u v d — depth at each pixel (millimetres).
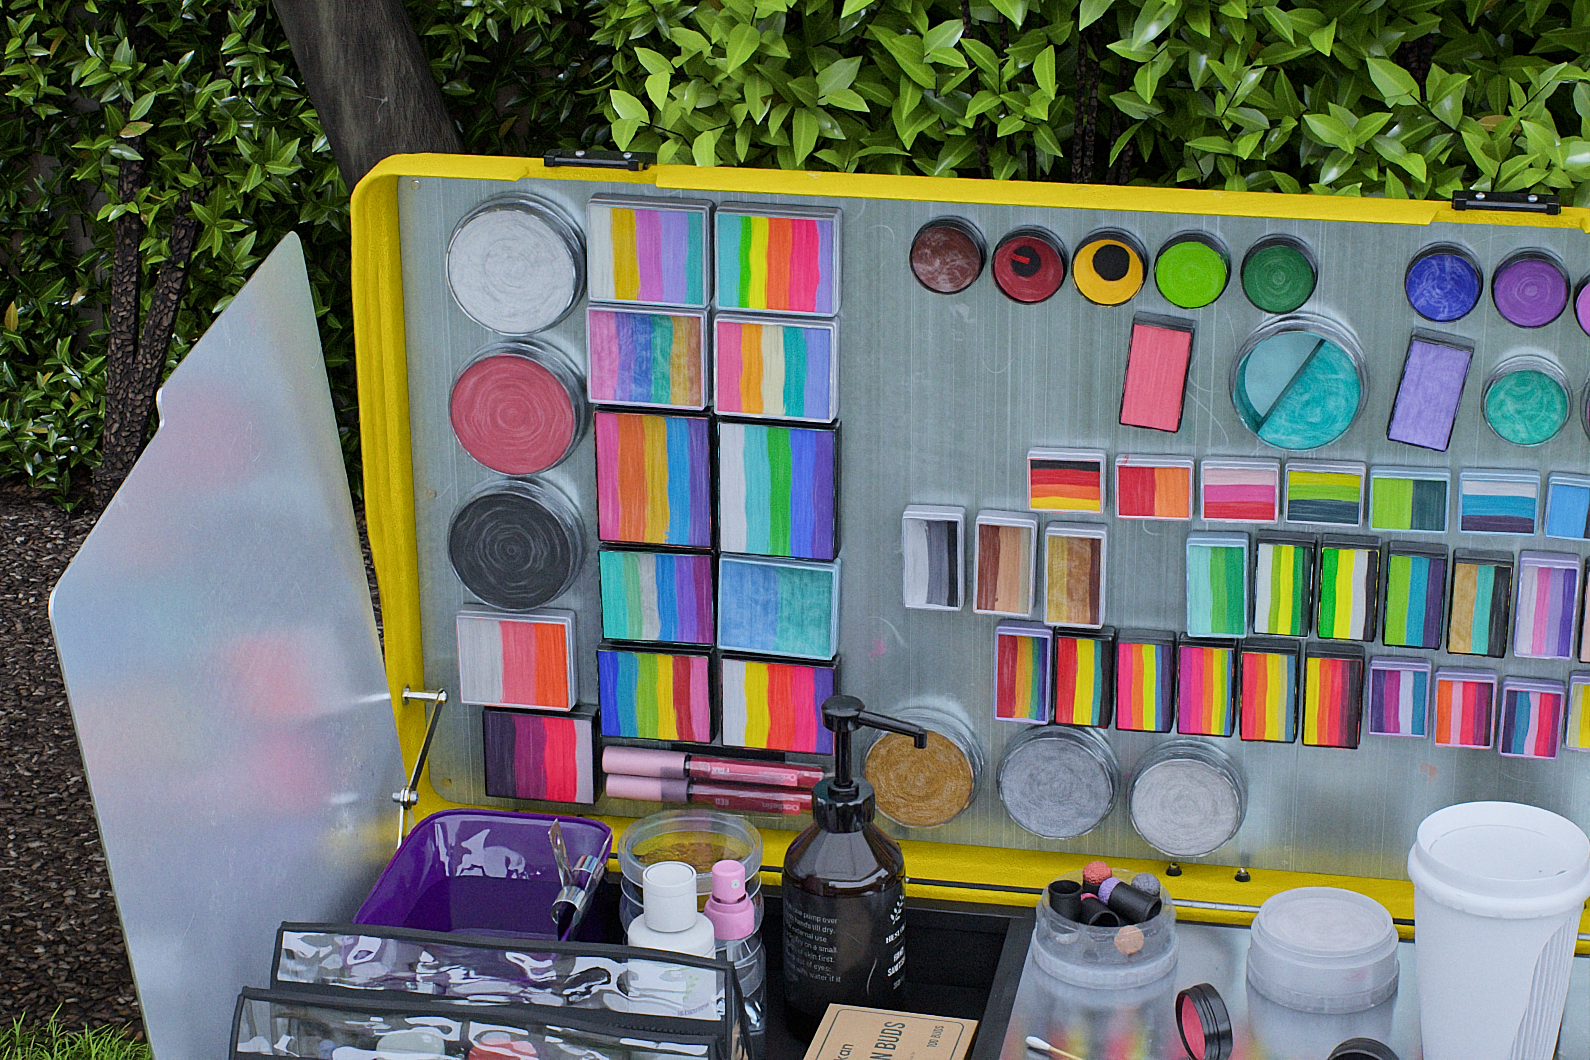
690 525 1939
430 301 1933
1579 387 1827
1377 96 3726
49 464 4713
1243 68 3545
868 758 1967
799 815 2010
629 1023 1699
